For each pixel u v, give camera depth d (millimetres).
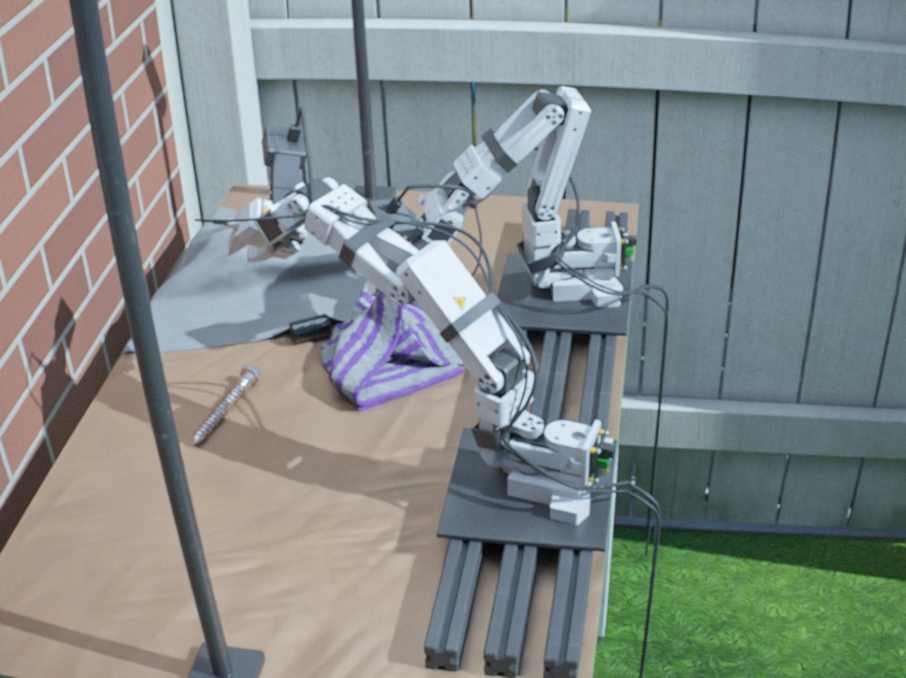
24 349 1374
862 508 2293
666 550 2365
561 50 1811
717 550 2358
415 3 1840
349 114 1965
